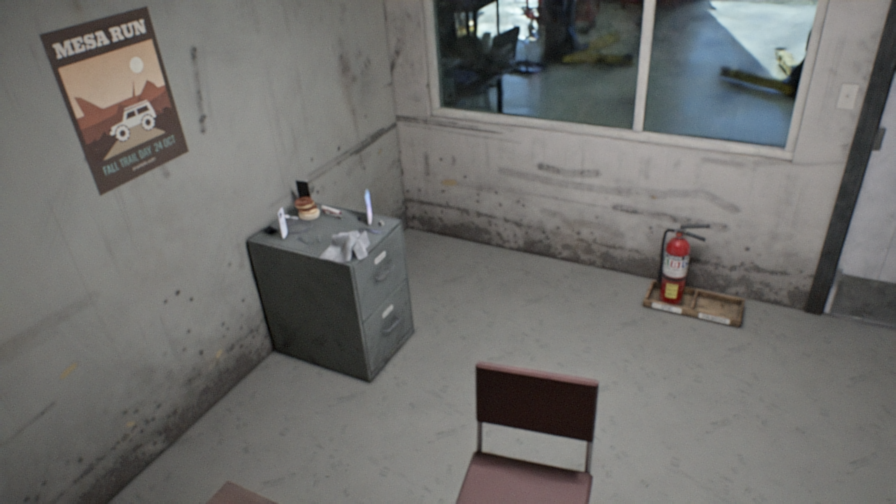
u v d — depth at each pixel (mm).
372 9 3744
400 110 4159
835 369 3168
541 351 3418
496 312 3730
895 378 3090
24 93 2117
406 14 3797
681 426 2923
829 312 3516
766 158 3290
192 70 2703
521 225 4173
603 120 6219
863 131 2990
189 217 2846
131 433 2790
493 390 2134
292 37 3199
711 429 2897
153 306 2765
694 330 3487
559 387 2050
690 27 9102
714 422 2930
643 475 2709
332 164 3699
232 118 2955
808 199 3270
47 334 2357
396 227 3212
